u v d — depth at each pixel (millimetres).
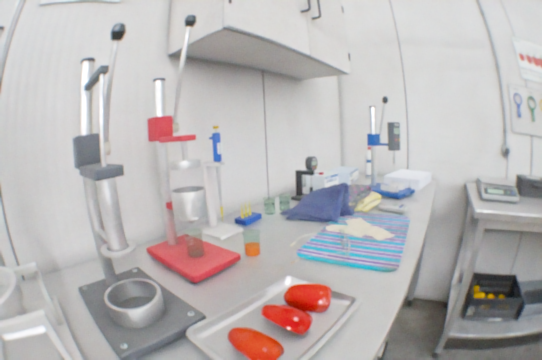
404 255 568
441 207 1415
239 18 581
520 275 981
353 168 1504
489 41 943
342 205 886
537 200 721
